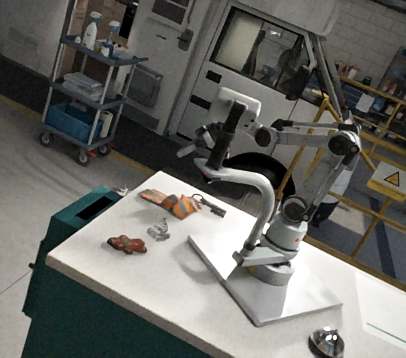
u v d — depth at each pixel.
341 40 9.061
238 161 4.830
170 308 0.951
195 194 1.459
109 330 0.992
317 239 5.237
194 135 4.791
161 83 4.436
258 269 1.137
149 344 0.969
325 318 1.132
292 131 4.460
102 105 3.149
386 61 8.930
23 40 4.906
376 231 6.191
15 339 1.824
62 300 1.007
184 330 0.913
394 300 1.351
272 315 1.031
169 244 1.169
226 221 1.405
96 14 2.986
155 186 1.439
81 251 1.010
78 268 0.956
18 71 4.762
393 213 7.206
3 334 1.825
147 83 4.398
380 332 1.166
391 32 8.748
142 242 1.122
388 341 1.143
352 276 1.390
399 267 5.393
